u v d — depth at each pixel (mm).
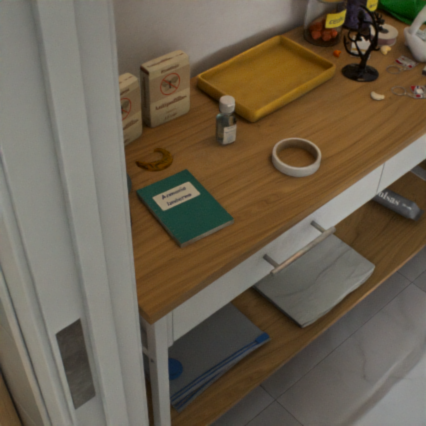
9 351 930
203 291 1146
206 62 1476
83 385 772
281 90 1416
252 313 1734
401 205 1959
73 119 515
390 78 1471
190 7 1345
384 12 1675
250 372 1613
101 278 659
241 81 1435
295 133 1327
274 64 1484
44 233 582
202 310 1184
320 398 1807
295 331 1698
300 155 1282
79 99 508
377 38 1401
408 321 1990
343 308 1751
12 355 927
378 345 1929
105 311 697
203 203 1172
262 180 1231
